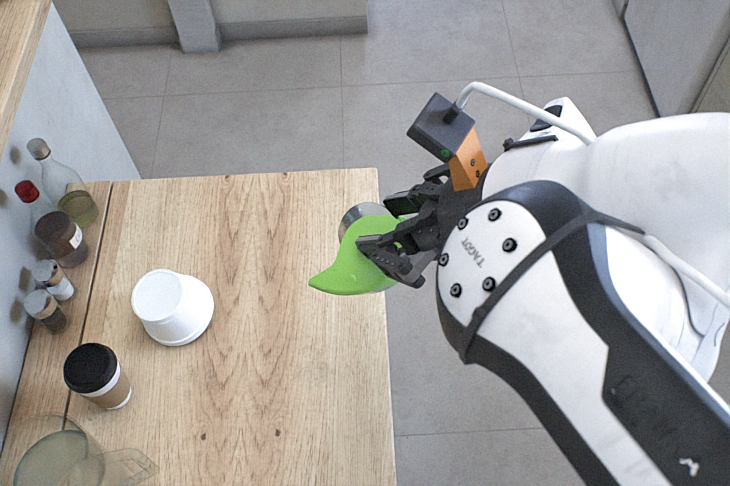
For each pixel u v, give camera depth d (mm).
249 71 2341
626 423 265
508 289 313
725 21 1729
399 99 2251
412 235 569
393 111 2223
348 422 905
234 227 1078
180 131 2201
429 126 467
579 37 2388
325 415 911
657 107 2136
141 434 903
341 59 2360
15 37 683
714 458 242
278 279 1025
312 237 1064
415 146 2140
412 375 1733
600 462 271
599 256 310
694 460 246
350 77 2312
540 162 445
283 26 2385
